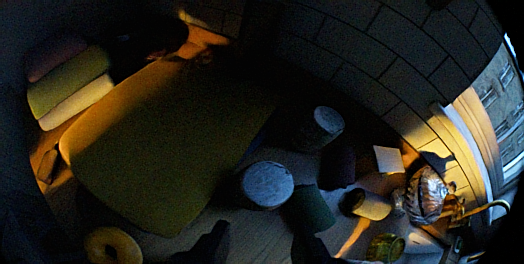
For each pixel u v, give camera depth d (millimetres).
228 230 88
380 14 170
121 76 365
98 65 253
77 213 173
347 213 252
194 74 325
